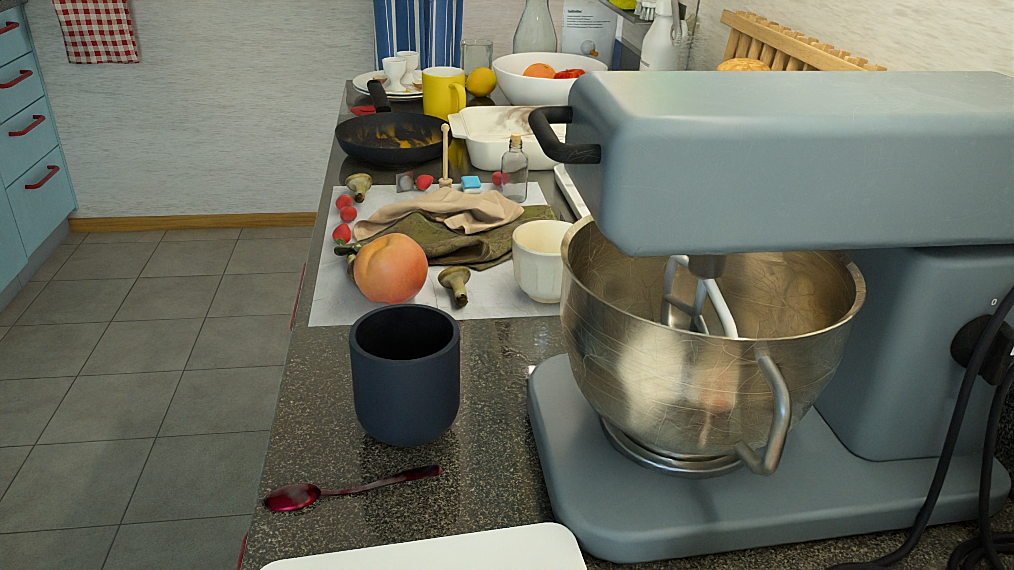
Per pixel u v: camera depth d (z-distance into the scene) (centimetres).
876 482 55.7
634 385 48.5
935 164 44.8
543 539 51.7
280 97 286.7
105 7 256.6
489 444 63.2
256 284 268.6
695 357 45.5
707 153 42.3
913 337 51.9
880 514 53.8
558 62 156.0
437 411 59.6
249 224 309.2
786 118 42.8
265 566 48.9
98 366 222.5
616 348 48.3
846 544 55.0
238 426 201.1
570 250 56.6
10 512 172.3
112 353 228.6
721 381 46.0
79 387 213.5
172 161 293.1
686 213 44.0
